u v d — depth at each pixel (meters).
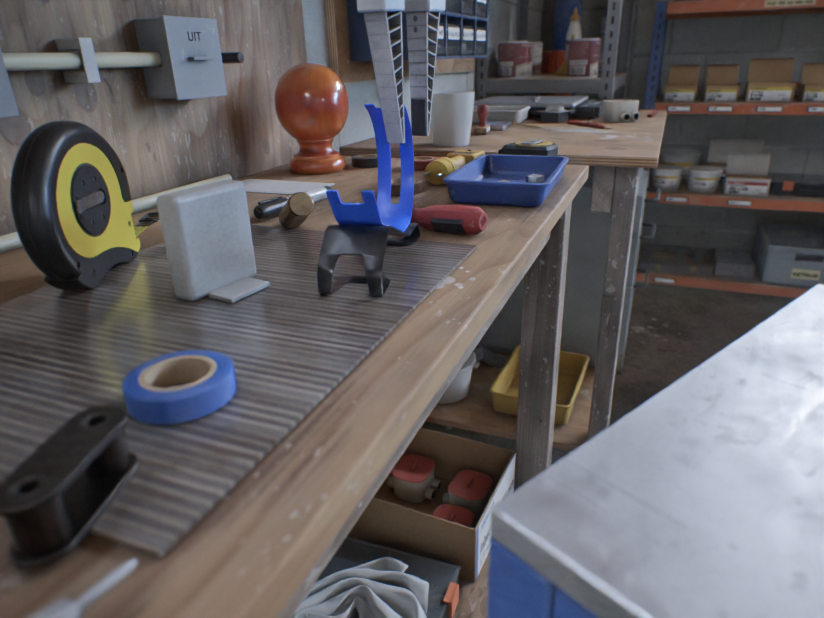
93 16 0.664
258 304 0.429
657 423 0.298
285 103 0.877
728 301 2.616
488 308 0.448
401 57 0.484
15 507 0.198
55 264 0.428
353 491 0.261
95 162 0.473
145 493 0.243
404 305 0.420
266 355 0.354
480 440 1.715
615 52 1.833
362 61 1.245
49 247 0.418
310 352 0.356
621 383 1.991
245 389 0.318
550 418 1.058
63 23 0.632
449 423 1.431
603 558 0.219
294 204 0.566
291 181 0.871
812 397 0.317
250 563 0.212
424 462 1.158
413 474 1.125
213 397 0.294
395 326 0.392
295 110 0.875
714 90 2.369
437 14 0.517
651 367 2.087
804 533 0.228
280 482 0.252
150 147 0.760
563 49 2.703
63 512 0.213
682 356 2.156
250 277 0.479
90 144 0.467
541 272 0.959
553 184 0.752
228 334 0.383
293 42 1.014
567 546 0.225
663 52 2.715
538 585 0.235
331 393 0.318
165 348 0.366
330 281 0.435
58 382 0.330
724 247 2.803
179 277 0.428
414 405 0.321
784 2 2.133
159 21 0.699
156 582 0.205
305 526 0.228
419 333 0.384
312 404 0.303
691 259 2.840
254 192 0.809
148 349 0.365
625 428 0.295
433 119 1.161
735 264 2.592
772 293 2.512
